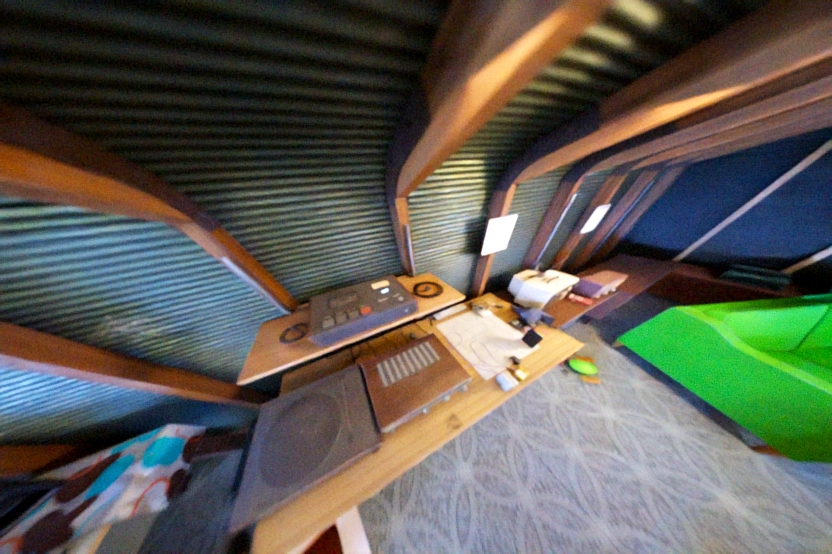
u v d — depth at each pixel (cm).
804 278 157.7
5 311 43.1
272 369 46.2
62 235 39.0
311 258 68.2
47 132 22.5
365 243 74.0
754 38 30.1
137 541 87.0
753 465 91.7
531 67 18.2
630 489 88.3
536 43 15.7
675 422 109.4
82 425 71.0
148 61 19.8
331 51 22.6
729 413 100.6
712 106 59.9
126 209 29.0
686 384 115.5
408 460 57.9
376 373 75.0
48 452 69.0
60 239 39.6
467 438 111.2
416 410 61.5
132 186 30.2
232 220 50.6
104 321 52.9
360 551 69.6
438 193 73.8
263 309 73.4
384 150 47.6
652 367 140.1
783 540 73.4
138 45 18.5
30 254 39.3
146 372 63.6
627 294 141.9
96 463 61.8
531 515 84.0
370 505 90.9
